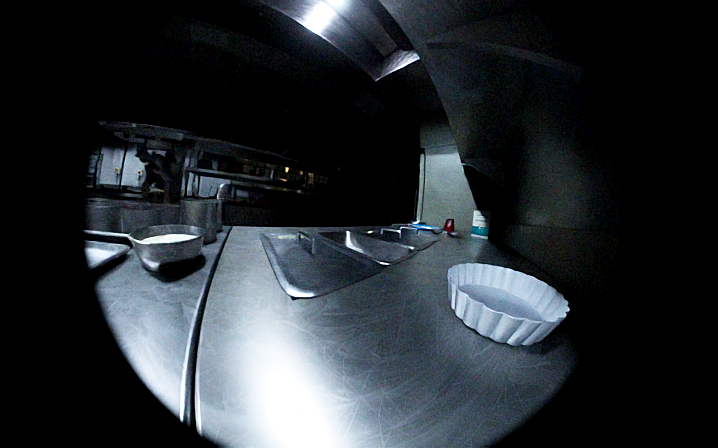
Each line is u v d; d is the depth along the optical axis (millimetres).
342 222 2104
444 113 1086
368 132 2179
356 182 2906
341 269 210
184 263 90
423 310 117
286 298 117
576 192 82
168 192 474
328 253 279
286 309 101
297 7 307
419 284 175
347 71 1392
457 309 100
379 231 659
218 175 1126
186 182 813
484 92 290
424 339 78
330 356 63
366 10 446
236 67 1012
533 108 178
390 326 97
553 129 121
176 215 178
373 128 2030
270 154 1445
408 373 50
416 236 605
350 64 725
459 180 1017
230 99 1544
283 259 211
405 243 444
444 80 313
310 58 996
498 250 361
